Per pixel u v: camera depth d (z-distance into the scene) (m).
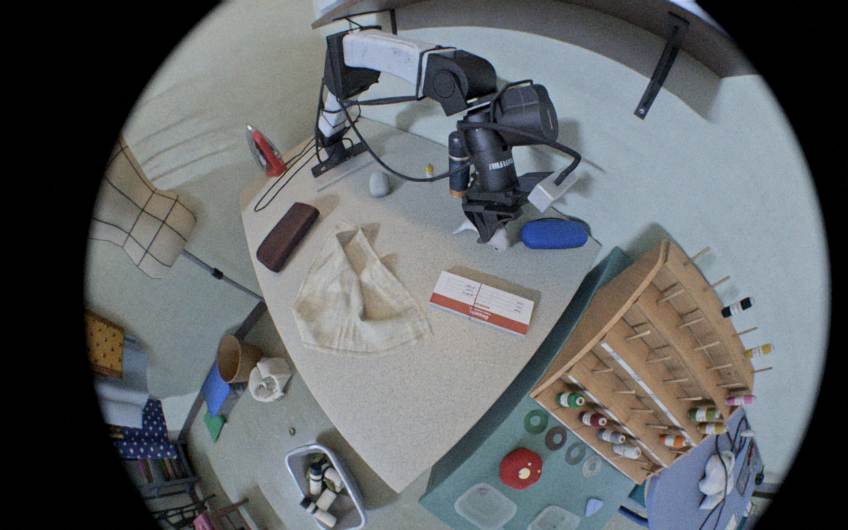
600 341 0.215
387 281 0.373
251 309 1.008
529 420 0.263
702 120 0.098
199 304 0.628
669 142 0.167
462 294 0.347
